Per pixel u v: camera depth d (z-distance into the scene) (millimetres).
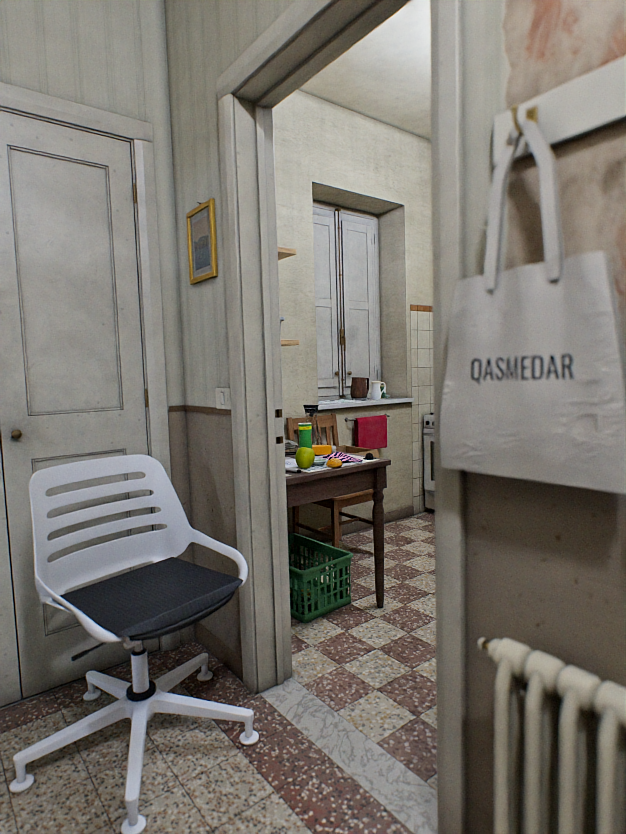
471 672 1135
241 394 1822
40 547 1533
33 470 1898
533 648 1012
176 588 1578
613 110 814
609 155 838
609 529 882
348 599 2621
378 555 2540
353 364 4068
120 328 2061
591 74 835
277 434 1911
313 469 2318
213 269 1910
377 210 4059
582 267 822
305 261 3400
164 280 2158
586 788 862
